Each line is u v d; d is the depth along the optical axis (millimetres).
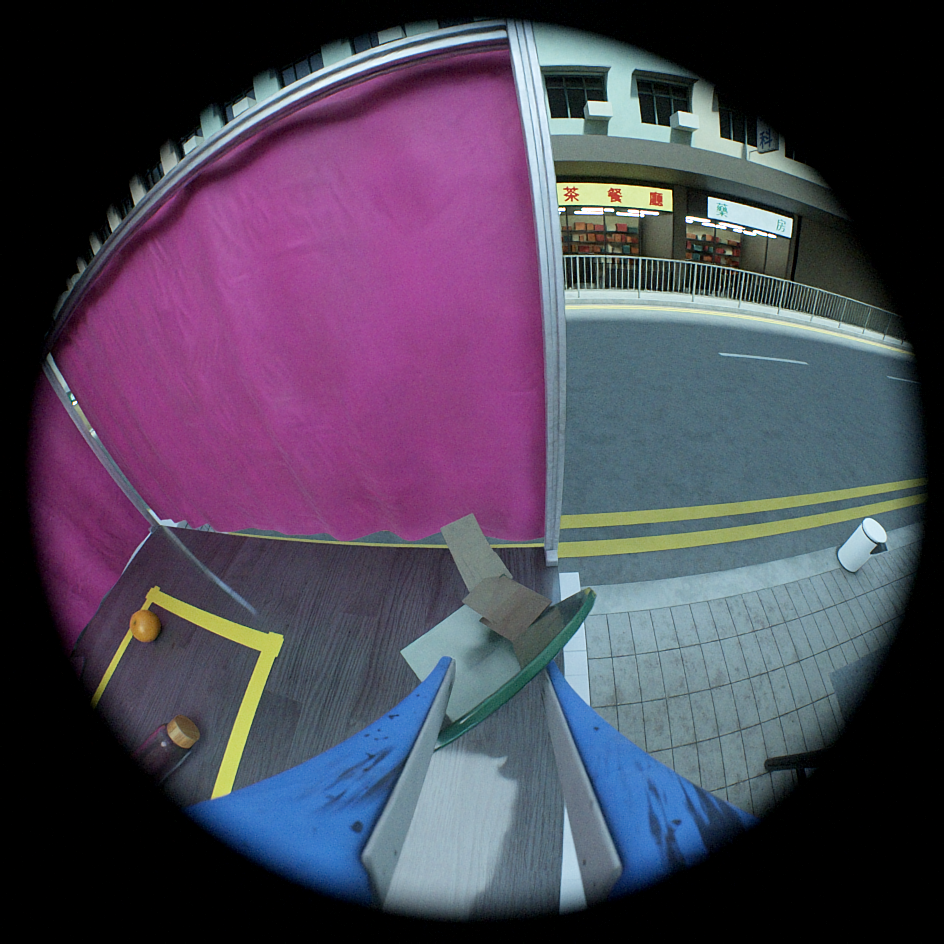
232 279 258
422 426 405
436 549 517
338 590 471
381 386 362
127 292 250
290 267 261
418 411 390
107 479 510
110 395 381
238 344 309
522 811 209
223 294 265
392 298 296
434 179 204
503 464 411
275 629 415
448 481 462
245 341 308
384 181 210
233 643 391
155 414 405
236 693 322
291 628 417
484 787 236
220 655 371
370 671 362
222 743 256
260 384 347
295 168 187
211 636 399
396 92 145
